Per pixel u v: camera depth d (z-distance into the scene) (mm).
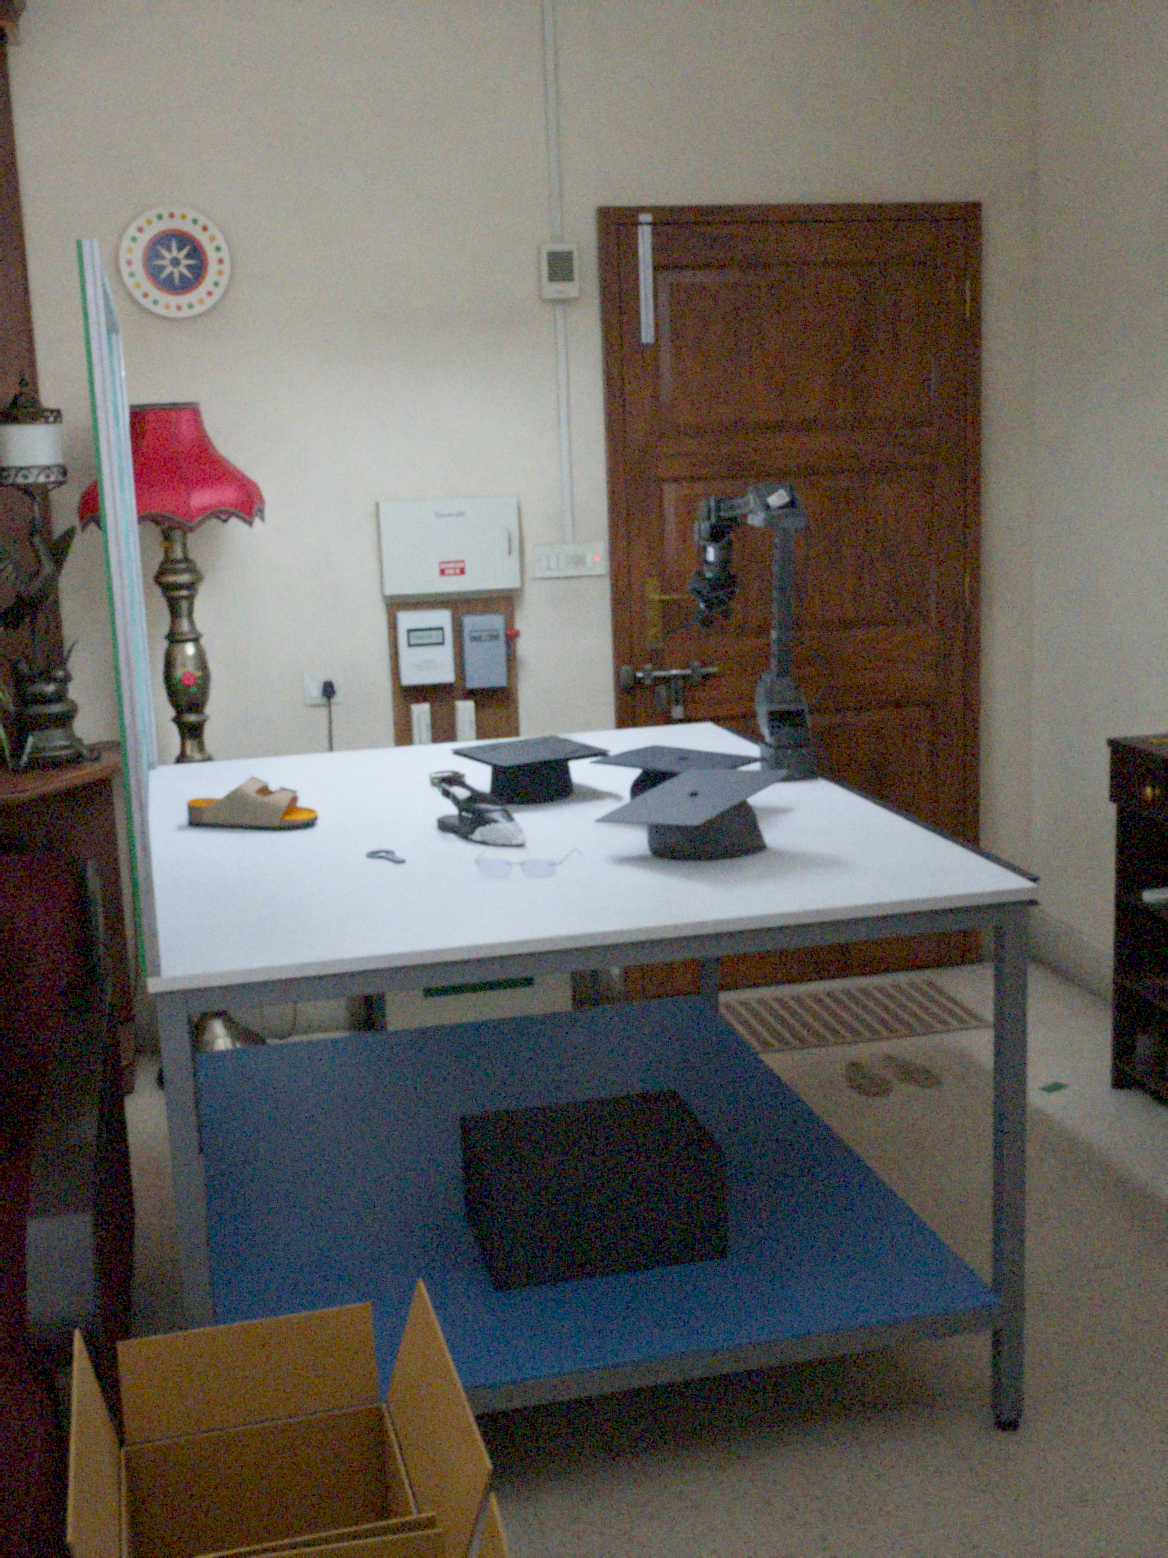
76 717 4566
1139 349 4433
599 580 4806
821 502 4869
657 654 4840
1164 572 4401
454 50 4480
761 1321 2737
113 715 4585
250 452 4544
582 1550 2567
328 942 2498
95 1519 1718
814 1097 4248
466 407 4645
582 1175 2860
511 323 4632
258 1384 2033
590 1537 2597
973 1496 2659
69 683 4547
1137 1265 3354
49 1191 2428
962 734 5083
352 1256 3008
